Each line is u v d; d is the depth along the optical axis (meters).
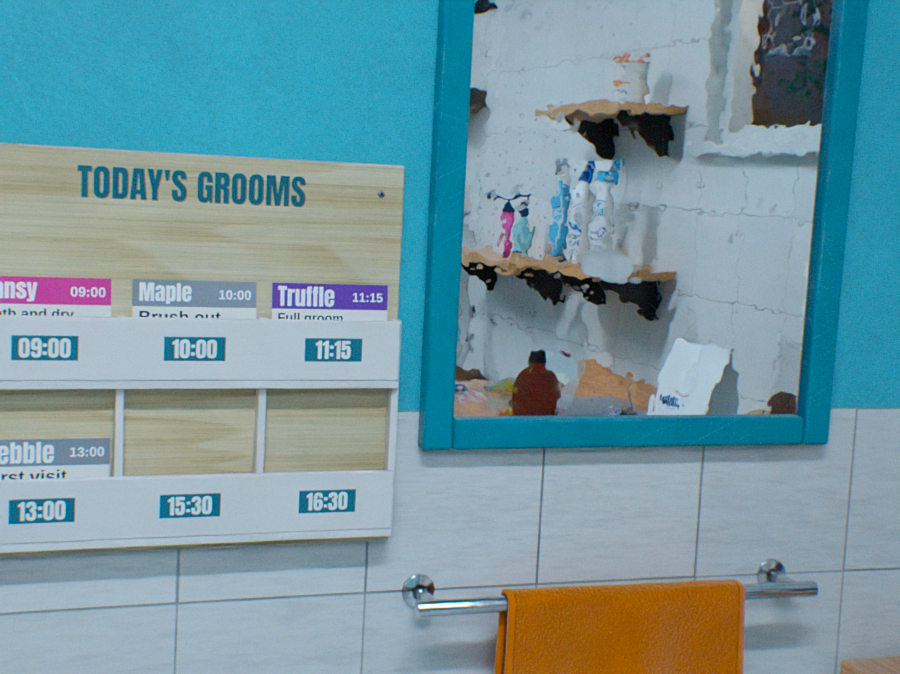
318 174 1.376
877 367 1.631
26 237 1.297
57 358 1.297
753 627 1.626
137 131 1.327
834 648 1.666
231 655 1.428
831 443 1.626
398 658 1.488
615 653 1.485
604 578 1.555
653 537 1.568
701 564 1.592
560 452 1.516
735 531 1.601
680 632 1.511
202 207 1.344
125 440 1.352
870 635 1.679
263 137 1.366
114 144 1.322
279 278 1.378
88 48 1.303
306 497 1.393
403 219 1.423
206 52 1.337
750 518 1.605
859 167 1.586
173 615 1.403
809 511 1.629
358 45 1.383
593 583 1.551
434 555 1.485
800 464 1.616
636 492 1.553
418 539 1.477
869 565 1.666
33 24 1.285
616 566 1.558
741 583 1.532
